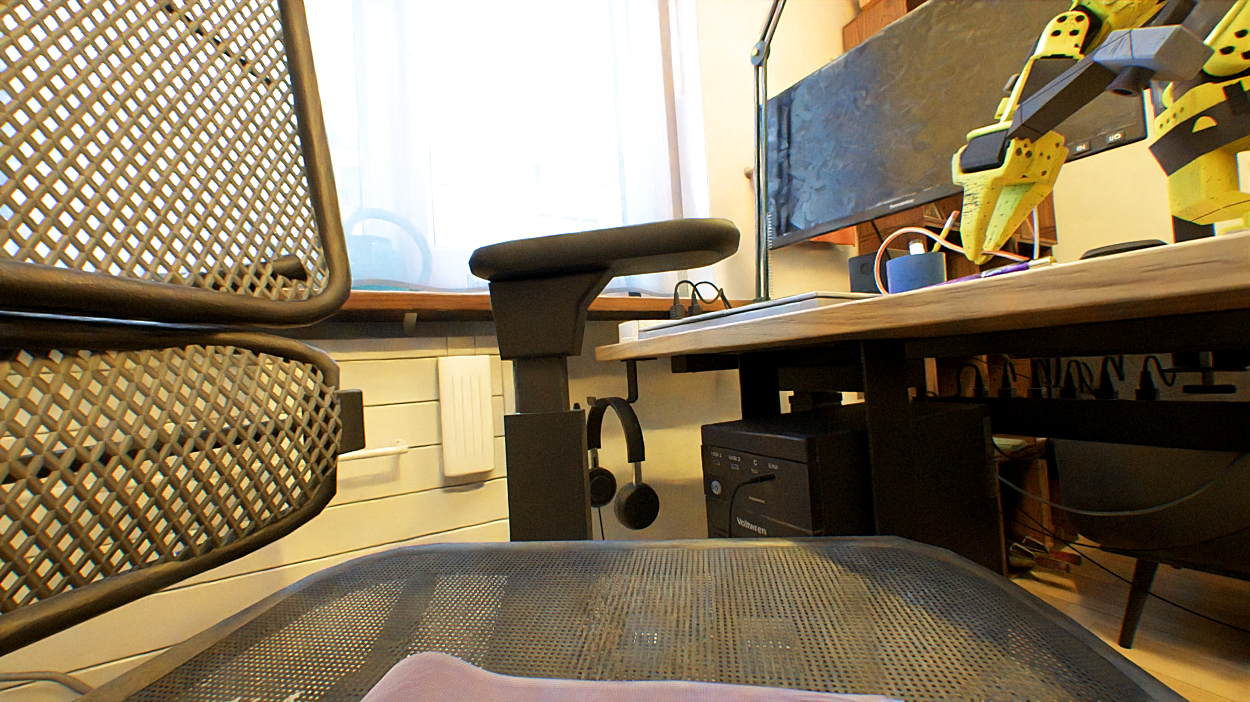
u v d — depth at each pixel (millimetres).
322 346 659
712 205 1120
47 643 519
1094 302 231
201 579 584
